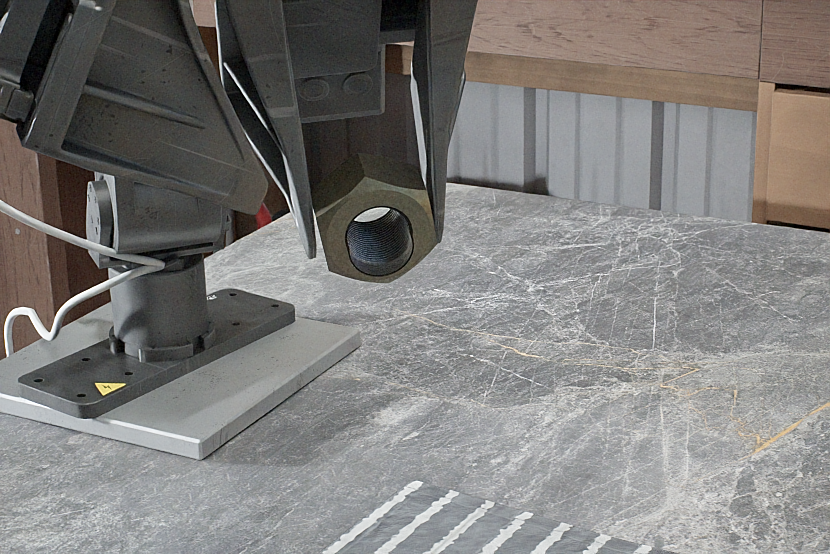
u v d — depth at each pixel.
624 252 1.252
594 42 1.644
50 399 0.965
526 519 0.848
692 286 1.178
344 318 1.134
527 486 0.888
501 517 0.850
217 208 0.970
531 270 1.219
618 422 0.962
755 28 1.553
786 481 0.885
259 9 0.533
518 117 2.641
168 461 0.927
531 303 1.153
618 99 2.542
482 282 1.197
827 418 0.960
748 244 1.263
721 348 1.066
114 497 0.887
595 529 0.840
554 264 1.230
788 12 1.531
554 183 2.648
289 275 1.221
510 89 2.632
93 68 0.495
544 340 1.087
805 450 0.920
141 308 0.999
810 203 1.563
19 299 2.198
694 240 1.276
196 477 0.907
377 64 0.641
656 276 1.200
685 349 1.066
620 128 2.559
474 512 0.856
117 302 1.008
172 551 0.829
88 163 0.488
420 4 0.561
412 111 2.753
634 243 1.272
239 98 0.600
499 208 1.367
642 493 0.876
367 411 0.986
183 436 0.927
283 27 0.538
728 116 2.456
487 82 2.606
